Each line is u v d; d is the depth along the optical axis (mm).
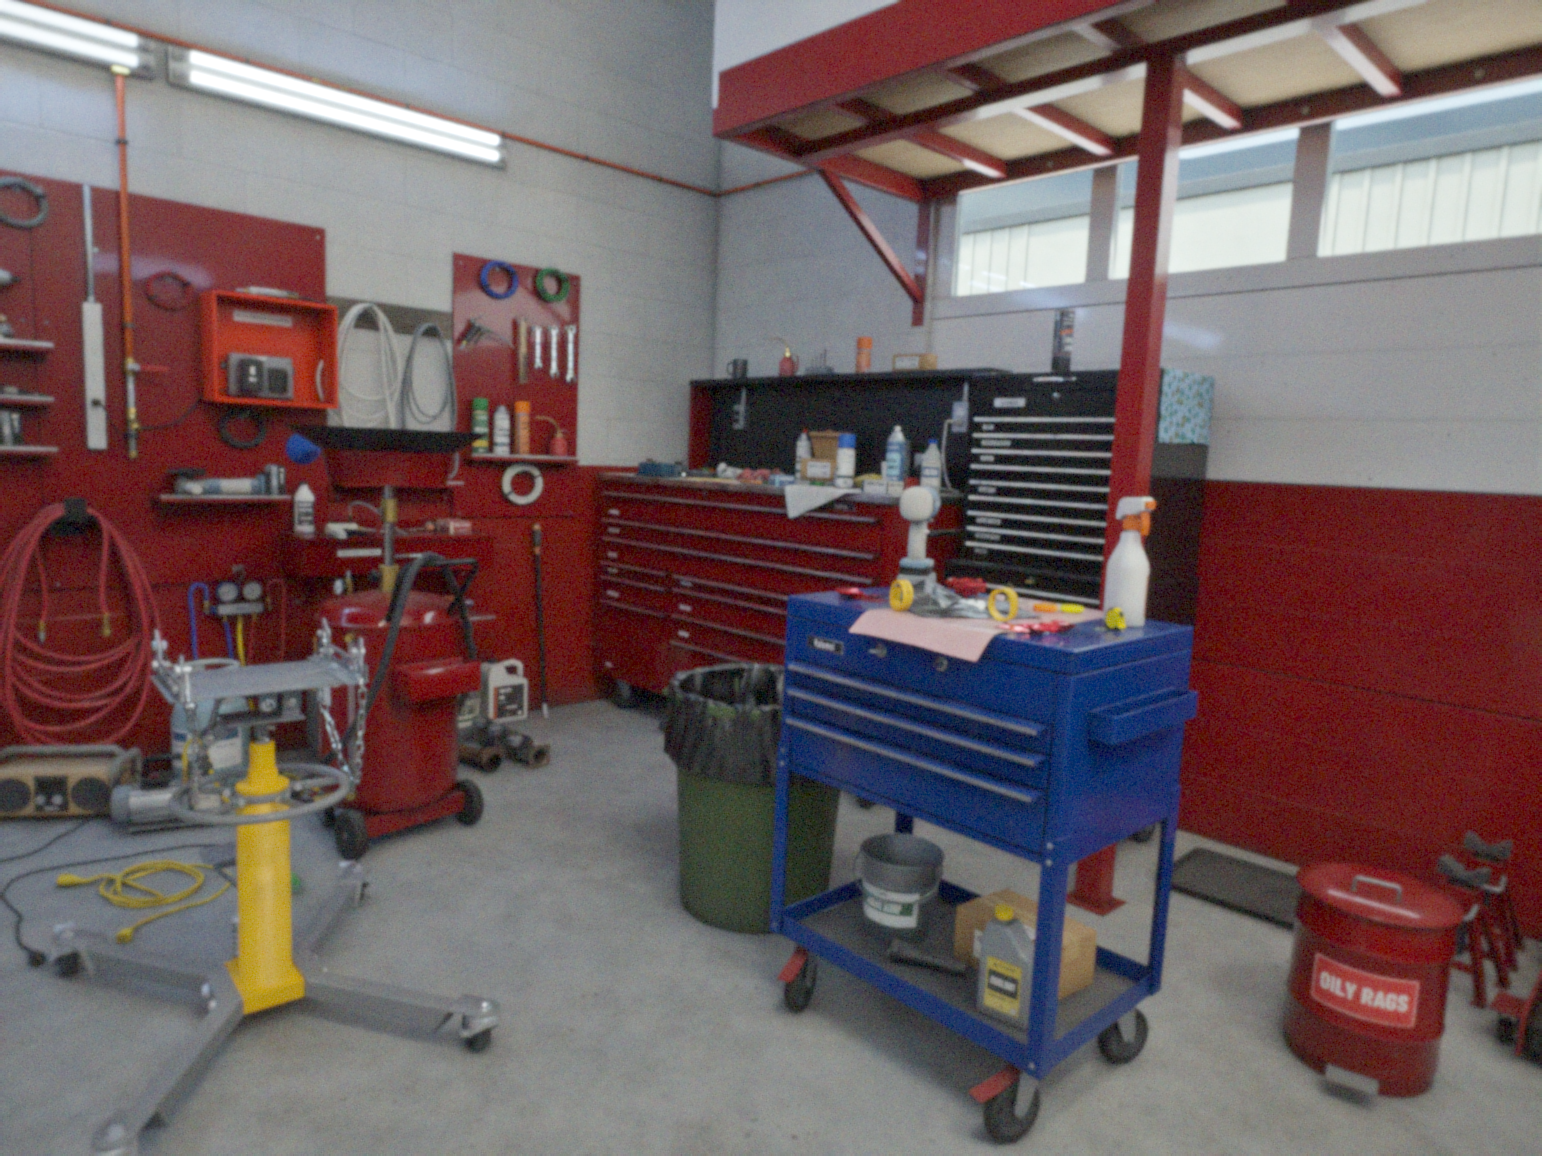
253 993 2033
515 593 4503
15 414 3089
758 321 4867
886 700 1958
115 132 3276
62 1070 1903
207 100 3446
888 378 3972
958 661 1824
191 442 3520
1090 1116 1902
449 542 3951
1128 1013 2046
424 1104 1852
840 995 2292
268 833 2022
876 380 4091
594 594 4799
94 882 2694
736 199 4941
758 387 4730
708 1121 1840
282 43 3585
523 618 4546
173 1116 1789
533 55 4255
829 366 4530
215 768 3334
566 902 2699
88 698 3349
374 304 3907
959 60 2610
